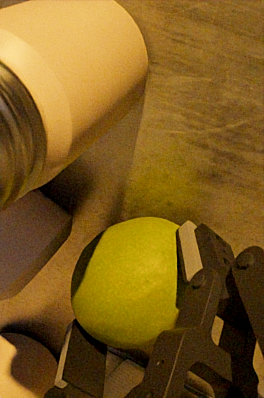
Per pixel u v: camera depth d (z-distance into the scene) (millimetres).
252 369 120
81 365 174
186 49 158
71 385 164
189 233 156
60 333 265
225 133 172
